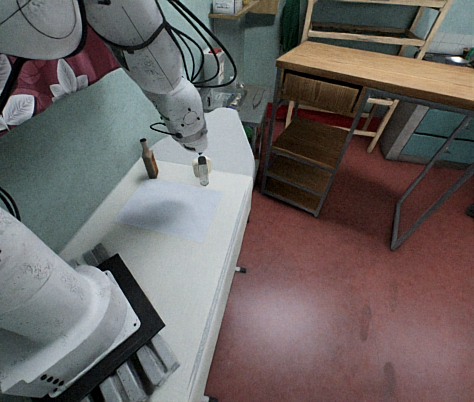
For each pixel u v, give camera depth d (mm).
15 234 197
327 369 1075
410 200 1867
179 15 970
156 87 312
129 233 533
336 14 1945
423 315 1255
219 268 481
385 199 1866
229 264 500
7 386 248
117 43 253
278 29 2111
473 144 1965
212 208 594
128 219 561
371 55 1264
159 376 322
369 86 1020
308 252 1507
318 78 1421
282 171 1671
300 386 1029
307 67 1101
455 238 1619
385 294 1329
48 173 531
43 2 159
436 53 1971
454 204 1852
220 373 1053
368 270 1430
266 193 1828
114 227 543
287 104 2596
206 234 539
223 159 738
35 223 522
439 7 1476
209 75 1278
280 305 1270
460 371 1085
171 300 433
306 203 1719
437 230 1663
